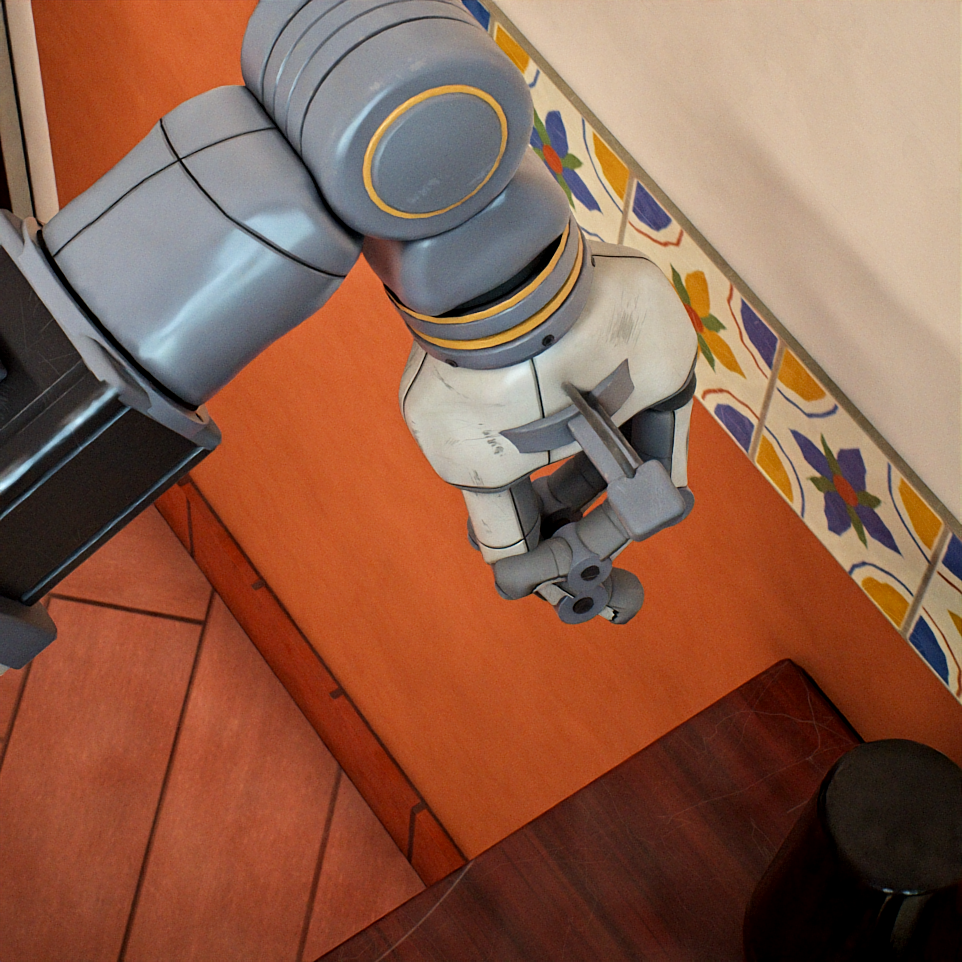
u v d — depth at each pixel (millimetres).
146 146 746
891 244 986
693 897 1163
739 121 1041
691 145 1086
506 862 1170
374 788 1986
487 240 762
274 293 733
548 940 1151
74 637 2100
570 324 803
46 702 2069
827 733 1207
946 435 1019
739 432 1166
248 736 2056
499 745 1705
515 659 1594
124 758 2044
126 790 2030
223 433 1923
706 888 1166
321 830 2015
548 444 822
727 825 1182
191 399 745
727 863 1172
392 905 1984
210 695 2075
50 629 777
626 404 829
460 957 1146
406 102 714
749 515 1208
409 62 710
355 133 713
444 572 1633
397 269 763
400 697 1852
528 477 868
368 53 716
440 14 729
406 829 1962
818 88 978
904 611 1111
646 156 1126
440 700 1771
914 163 946
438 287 765
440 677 1746
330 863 2001
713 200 1092
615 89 1121
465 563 1590
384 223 737
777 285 1079
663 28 1059
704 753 1200
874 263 1004
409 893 1989
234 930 1971
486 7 1182
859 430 1069
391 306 1487
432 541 1624
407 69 710
